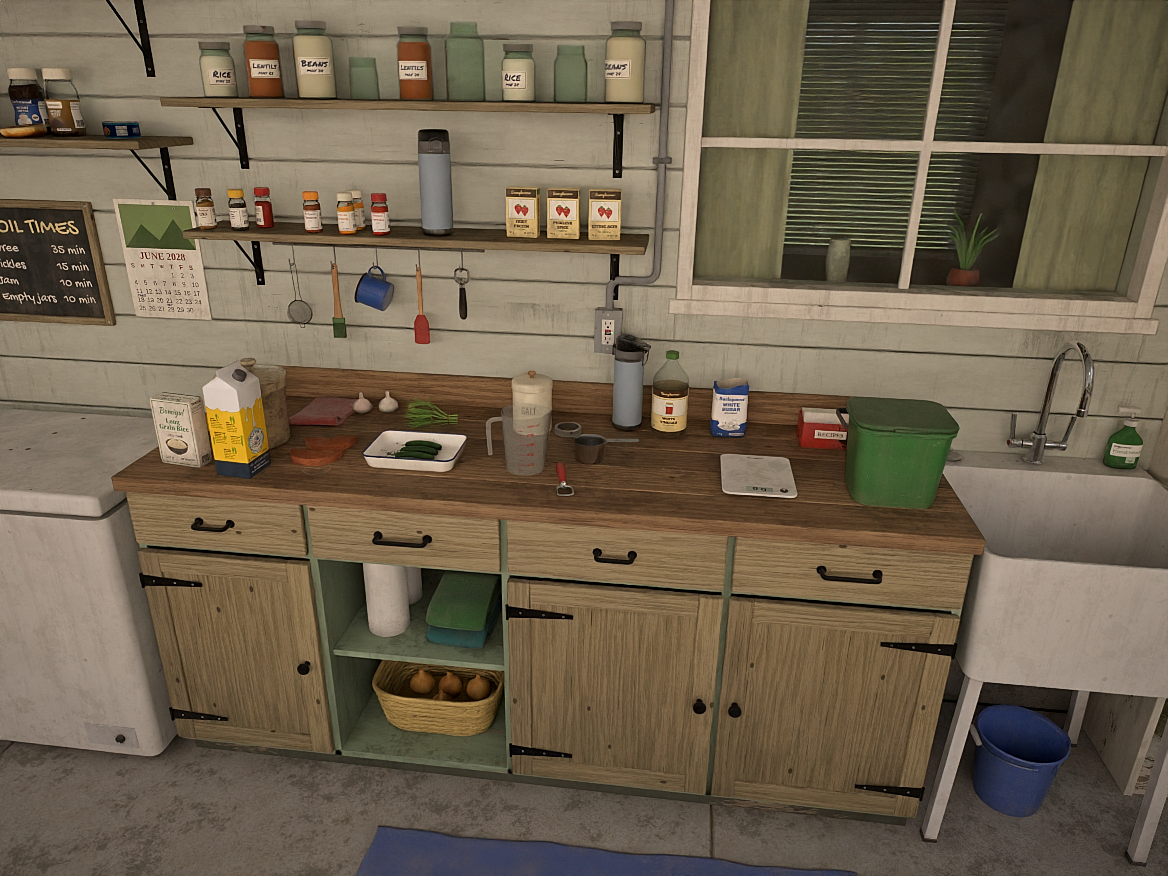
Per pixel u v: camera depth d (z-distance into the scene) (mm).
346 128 2189
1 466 2146
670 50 1993
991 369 2208
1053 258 2229
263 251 2348
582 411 2386
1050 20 4010
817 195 4421
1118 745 2312
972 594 1868
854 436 1863
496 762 2222
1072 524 2209
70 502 2000
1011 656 1865
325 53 2009
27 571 2105
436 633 2167
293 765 2336
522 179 2180
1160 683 1844
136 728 2267
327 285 2362
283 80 2163
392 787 2267
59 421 2438
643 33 2011
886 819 2166
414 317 2365
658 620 1947
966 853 2092
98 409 2619
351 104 1969
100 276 2423
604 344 2276
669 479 1984
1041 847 2111
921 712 1941
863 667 1923
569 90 2082
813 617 1881
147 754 2300
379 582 2140
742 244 2317
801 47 2130
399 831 2120
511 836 2123
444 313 2348
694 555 1863
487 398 2409
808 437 2161
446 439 2140
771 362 2279
